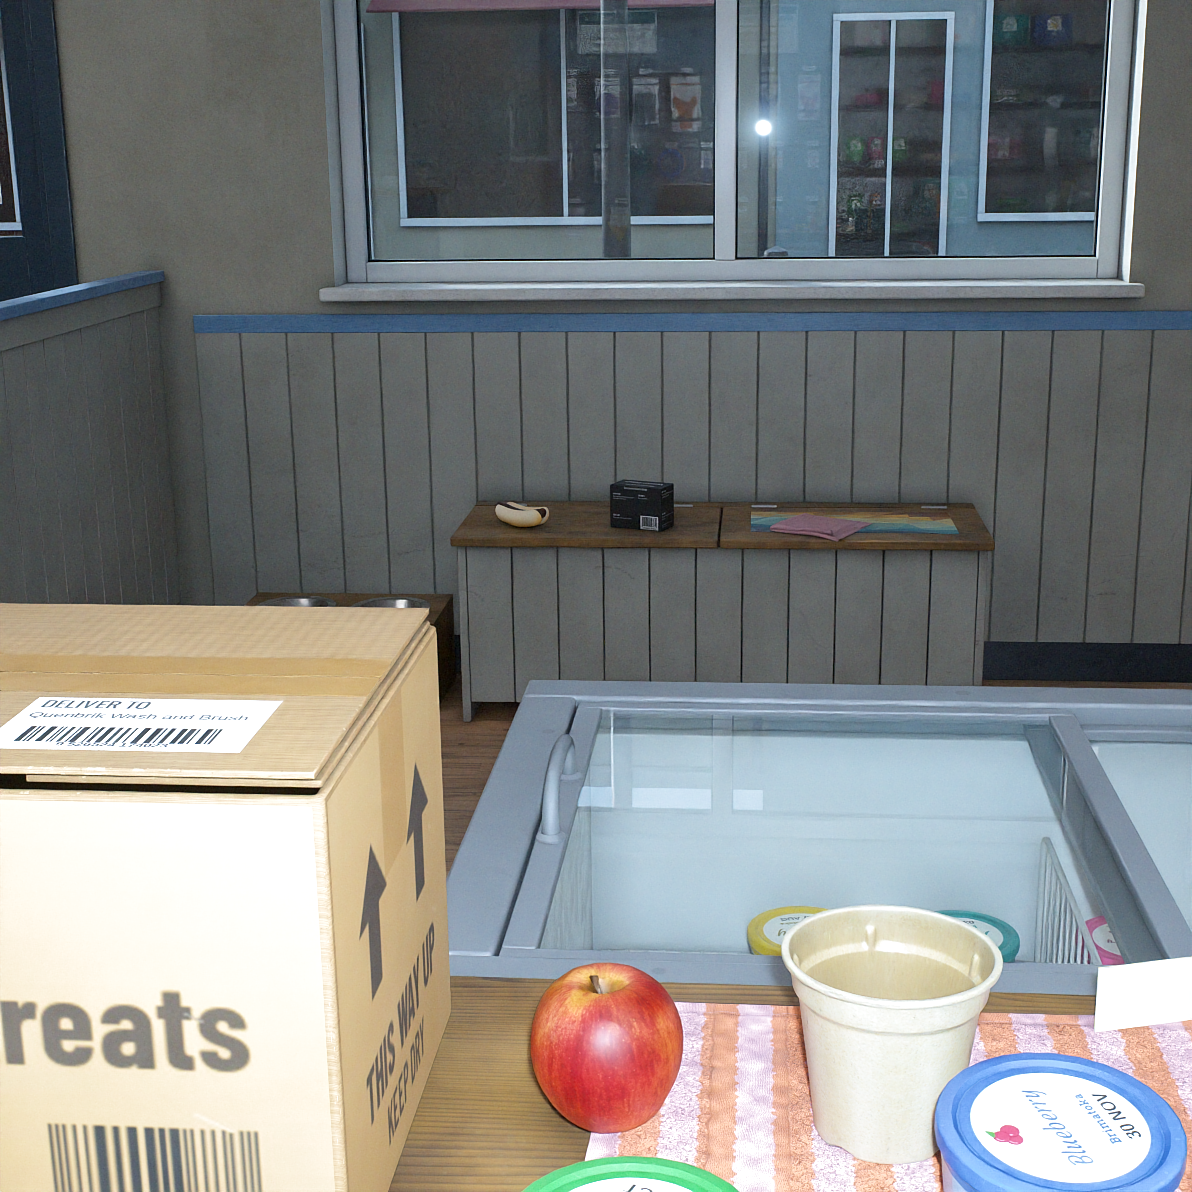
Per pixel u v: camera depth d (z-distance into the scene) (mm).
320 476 4361
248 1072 643
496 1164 750
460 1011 882
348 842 650
